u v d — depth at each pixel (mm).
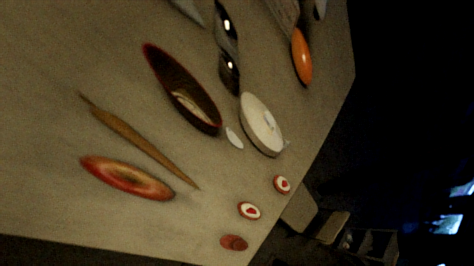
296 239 1430
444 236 16878
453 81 4983
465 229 15452
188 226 415
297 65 520
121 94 336
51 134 309
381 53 1774
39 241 640
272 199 565
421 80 2927
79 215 331
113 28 332
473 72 5731
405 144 3279
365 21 1508
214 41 406
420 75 2823
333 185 1258
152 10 354
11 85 295
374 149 2215
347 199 1985
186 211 406
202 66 395
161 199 354
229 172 450
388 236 4542
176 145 378
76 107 316
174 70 333
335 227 896
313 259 1743
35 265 649
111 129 333
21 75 297
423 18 1526
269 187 545
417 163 775
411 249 5320
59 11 309
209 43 401
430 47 2816
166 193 352
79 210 330
